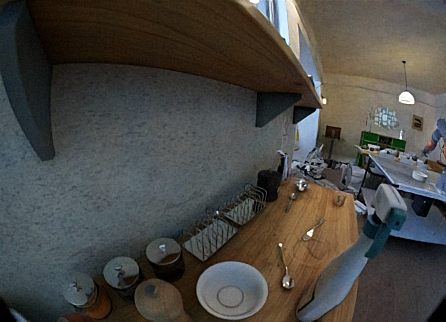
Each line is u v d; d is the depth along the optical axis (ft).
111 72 0.654
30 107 0.195
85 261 0.590
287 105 1.709
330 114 12.702
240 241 1.181
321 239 1.094
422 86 4.365
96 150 0.683
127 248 0.885
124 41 0.416
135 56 0.598
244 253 1.045
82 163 0.620
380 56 5.055
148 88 0.868
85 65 0.520
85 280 0.378
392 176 2.755
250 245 1.131
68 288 0.266
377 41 3.916
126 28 0.330
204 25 0.384
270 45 0.502
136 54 0.575
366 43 4.676
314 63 6.590
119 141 0.791
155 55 0.628
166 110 1.012
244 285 0.716
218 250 1.075
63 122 0.499
